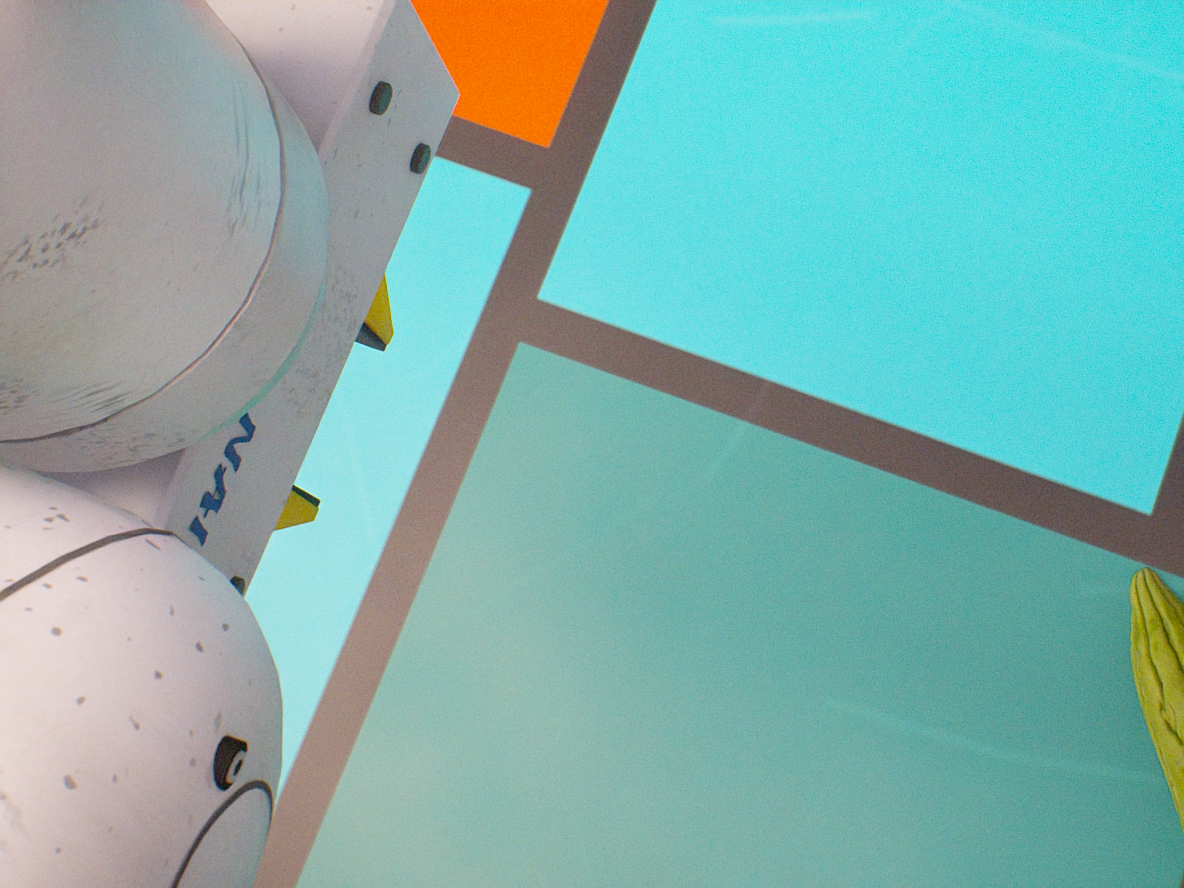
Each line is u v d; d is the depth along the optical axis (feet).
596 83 2.548
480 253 2.496
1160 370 2.454
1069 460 2.429
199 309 0.935
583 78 2.549
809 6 2.570
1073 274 2.484
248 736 0.692
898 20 2.564
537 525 2.416
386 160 1.251
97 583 0.655
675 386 2.455
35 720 0.611
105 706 0.628
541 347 2.468
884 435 2.438
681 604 2.392
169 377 0.963
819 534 2.411
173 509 1.106
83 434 0.972
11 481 0.694
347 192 1.201
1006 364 2.458
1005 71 2.547
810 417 2.444
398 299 2.483
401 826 2.336
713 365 2.460
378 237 1.287
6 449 0.983
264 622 2.392
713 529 2.413
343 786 2.347
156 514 1.098
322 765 2.353
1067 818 2.331
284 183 0.994
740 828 2.332
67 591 0.646
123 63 0.777
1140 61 2.549
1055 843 2.325
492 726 2.361
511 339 2.470
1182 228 2.496
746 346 2.466
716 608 2.391
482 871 2.323
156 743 0.640
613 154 2.525
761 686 2.369
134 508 1.099
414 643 2.385
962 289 2.480
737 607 2.391
